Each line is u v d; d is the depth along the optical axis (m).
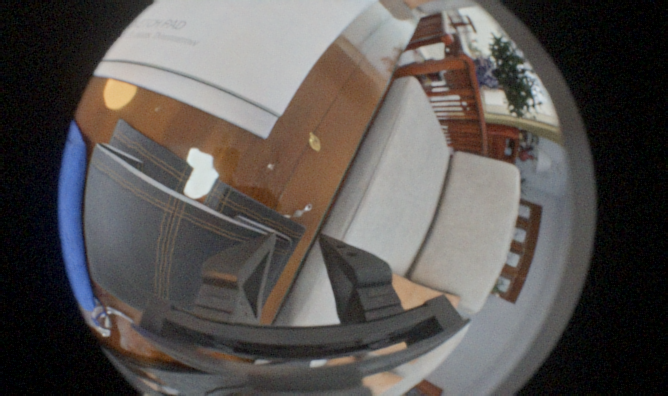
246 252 0.082
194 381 0.098
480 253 0.528
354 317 0.068
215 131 0.121
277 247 0.163
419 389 1.314
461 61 0.287
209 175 0.128
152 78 0.053
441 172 0.736
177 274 0.113
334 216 0.498
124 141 0.056
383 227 0.521
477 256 0.534
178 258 0.113
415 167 0.546
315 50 0.124
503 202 0.503
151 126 0.078
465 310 0.498
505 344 0.821
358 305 0.065
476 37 1.382
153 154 0.082
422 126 0.529
